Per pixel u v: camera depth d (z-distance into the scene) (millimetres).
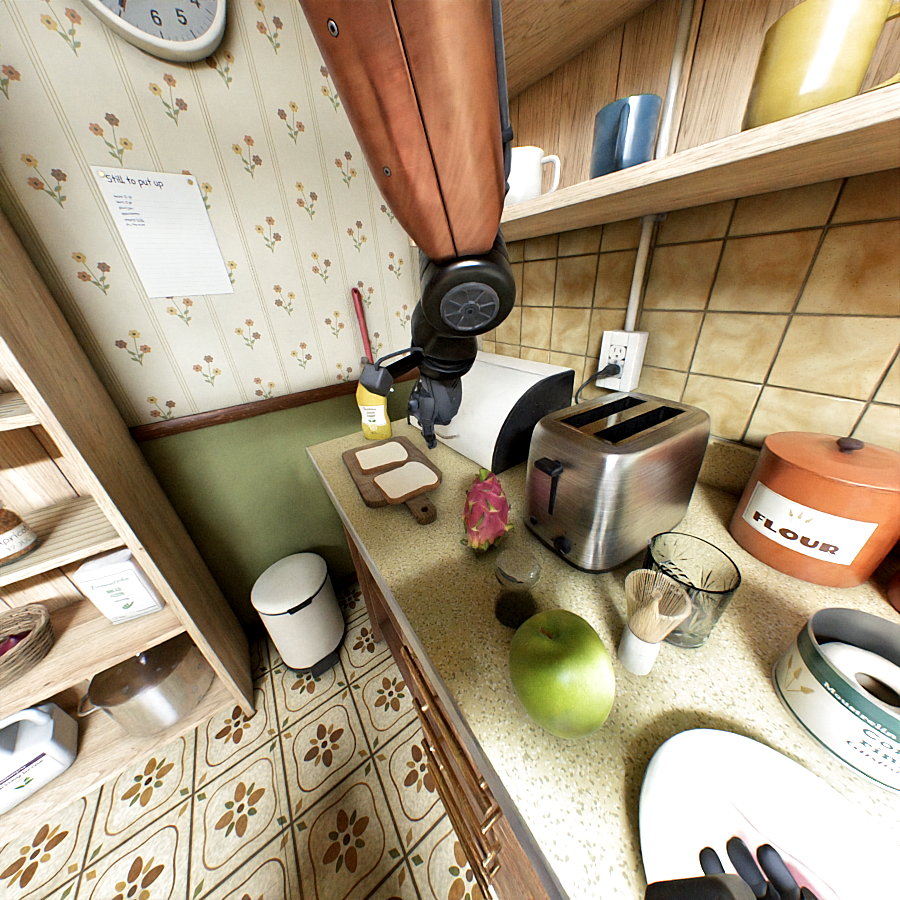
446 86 123
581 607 394
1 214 633
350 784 898
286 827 832
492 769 267
